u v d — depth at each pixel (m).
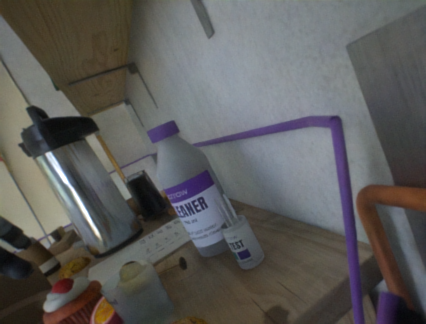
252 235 0.391
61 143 0.682
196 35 0.454
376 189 0.246
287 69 0.310
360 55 0.215
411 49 0.182
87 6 0.499
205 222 0.454
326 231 0.398
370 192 0.250
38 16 0.466
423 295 0.306
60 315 0.388
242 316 0.309
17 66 1.580
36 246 0.776
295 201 0.450
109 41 0.680
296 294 0.306
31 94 1.609
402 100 0.205
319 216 0.410
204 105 0.580
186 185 0.439
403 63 0.191
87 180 0.703
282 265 0.367
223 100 0.490
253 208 0.605
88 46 0.656
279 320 0.282
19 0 0.410
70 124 0.708
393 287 0.289
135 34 0.751
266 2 0.286
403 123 0.213
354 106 0.258
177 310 0.372
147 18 0.608
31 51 0.565
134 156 1.843
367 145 0.268
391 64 0.198
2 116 1.540
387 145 0.235
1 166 1.543
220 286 0.382
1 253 0.308
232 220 0.407
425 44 0.174
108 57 0.777
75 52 0.657
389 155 0.238
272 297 0.318
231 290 0.363
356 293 0.268
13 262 0.307
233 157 0.588
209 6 0.379
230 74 0.423
